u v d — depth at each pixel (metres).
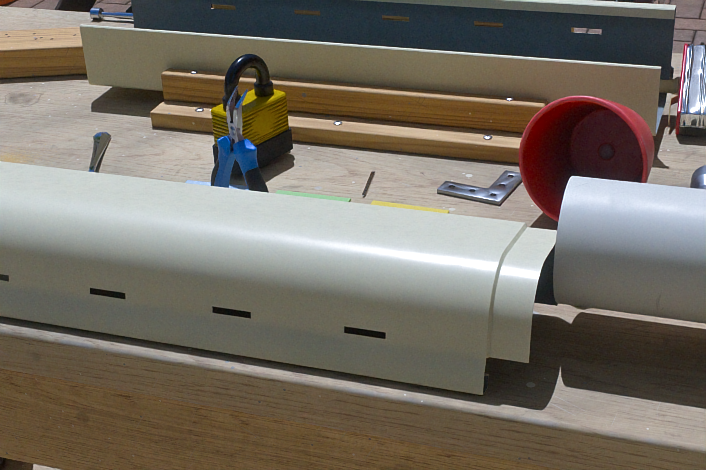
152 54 1.252
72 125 1.247
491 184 1.079
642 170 1.033
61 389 0.971
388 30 1.272
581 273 0.795
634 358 0.833
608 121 1.039
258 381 0.841
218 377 0.852
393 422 0.817
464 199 1.056
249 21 1.322
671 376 0.812
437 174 1.102
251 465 0.939
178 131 1.219
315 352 0.832
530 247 0.825
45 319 0.903
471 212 1.034
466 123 1.145
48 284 0.897
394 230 0.847
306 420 0.843
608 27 1.191
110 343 0.882
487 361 0.838
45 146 1.203
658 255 0.775
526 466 0.848
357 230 0.845
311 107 1.194
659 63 1.189
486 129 1.144
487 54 1.130
